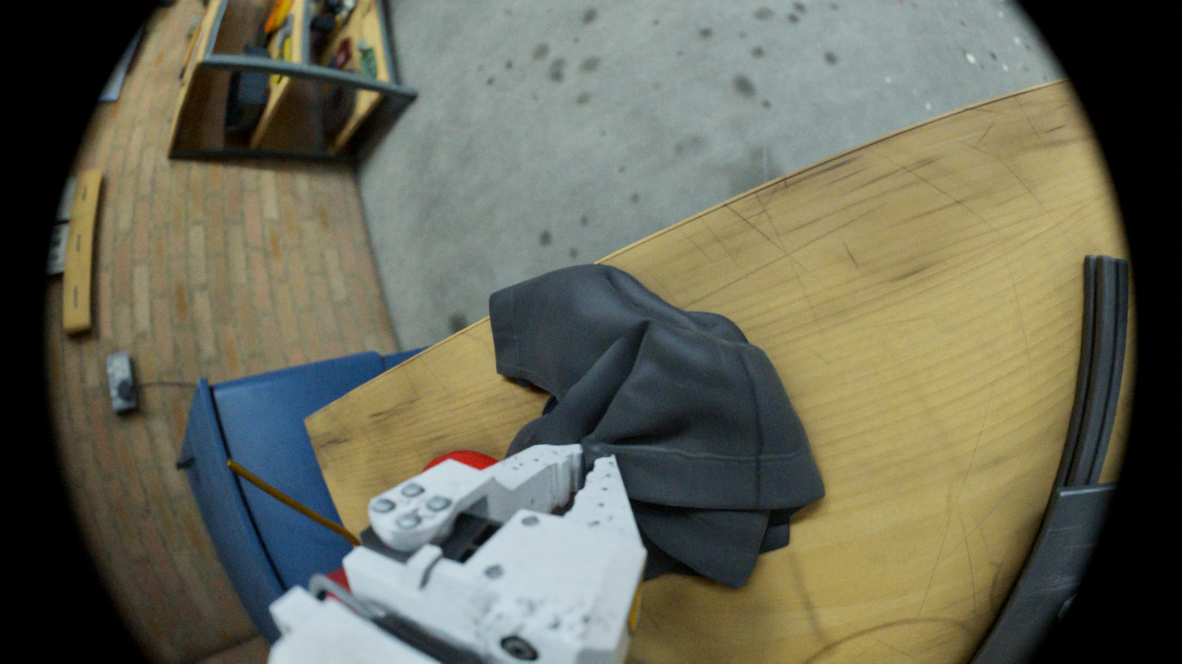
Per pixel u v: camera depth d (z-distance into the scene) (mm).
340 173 1496
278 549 354
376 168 1490
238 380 386
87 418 505
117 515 511
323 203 1402
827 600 158
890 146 125
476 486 112
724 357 140
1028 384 106
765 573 173
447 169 1300
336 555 410
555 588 81
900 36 620
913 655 133
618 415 150
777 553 169
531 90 1108
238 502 333
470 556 98
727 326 163
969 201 112
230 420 359
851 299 143
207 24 615
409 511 98
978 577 117
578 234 1105
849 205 138
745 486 149
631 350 155
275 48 1017
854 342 145
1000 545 112
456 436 256
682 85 909
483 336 232
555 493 154
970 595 119
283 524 372
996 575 111
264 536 347
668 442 158
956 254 119
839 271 144
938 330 127
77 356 502
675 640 201
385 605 79
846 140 755
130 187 702
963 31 515
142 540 560
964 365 122
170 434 757
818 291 149
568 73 1045
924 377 132
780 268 155
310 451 432
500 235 1228
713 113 888
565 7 1012
